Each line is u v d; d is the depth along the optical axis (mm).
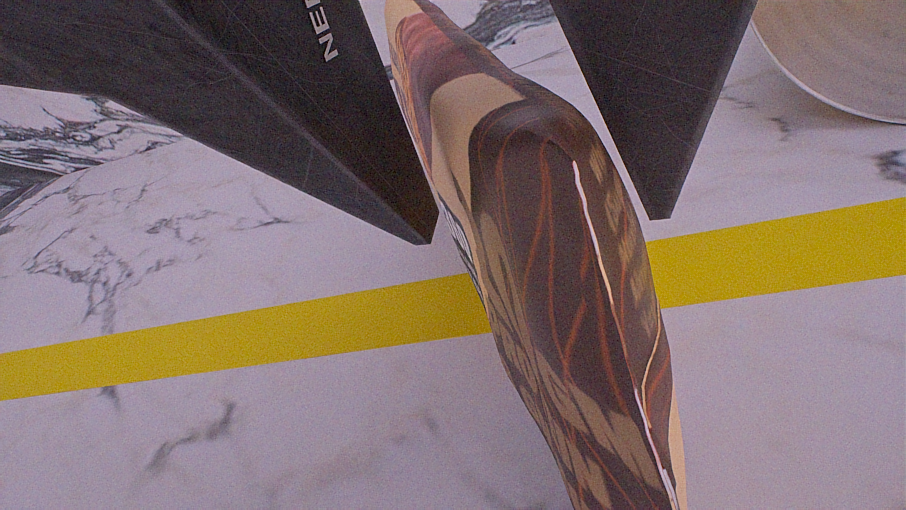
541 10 364
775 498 92
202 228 276
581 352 58
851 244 133
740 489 95
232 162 355
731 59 61
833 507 89
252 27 71
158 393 172
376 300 176
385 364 150
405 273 184
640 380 65
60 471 156
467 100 79
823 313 120
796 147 173
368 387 145
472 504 109
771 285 130
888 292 119
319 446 134
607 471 70
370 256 201
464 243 114
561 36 355
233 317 195
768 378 111
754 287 131
